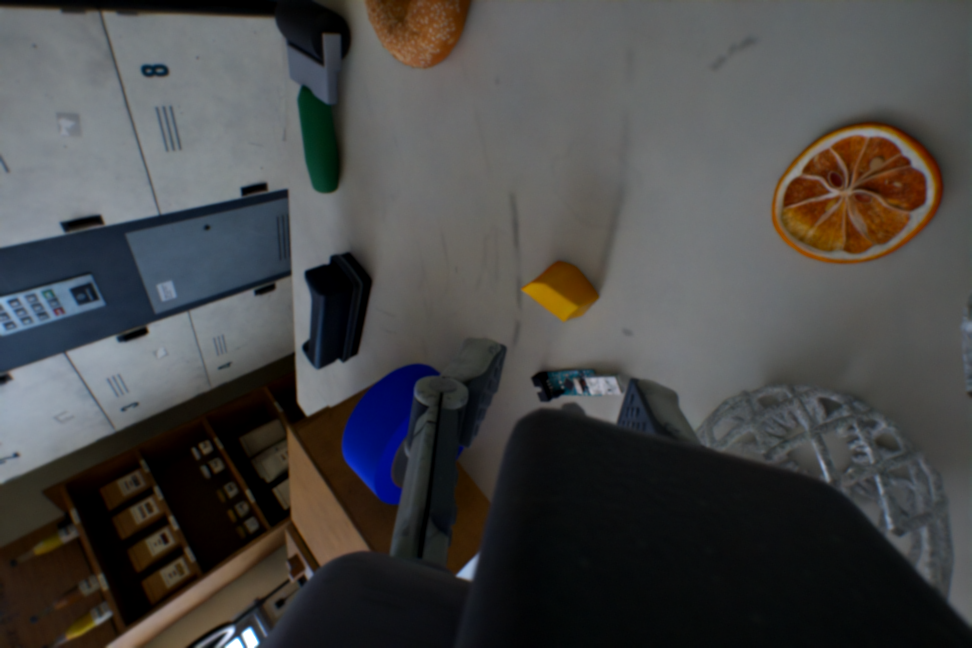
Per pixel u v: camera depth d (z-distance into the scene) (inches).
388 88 13.28
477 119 11.33
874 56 6.05
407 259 16.06
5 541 86.09
